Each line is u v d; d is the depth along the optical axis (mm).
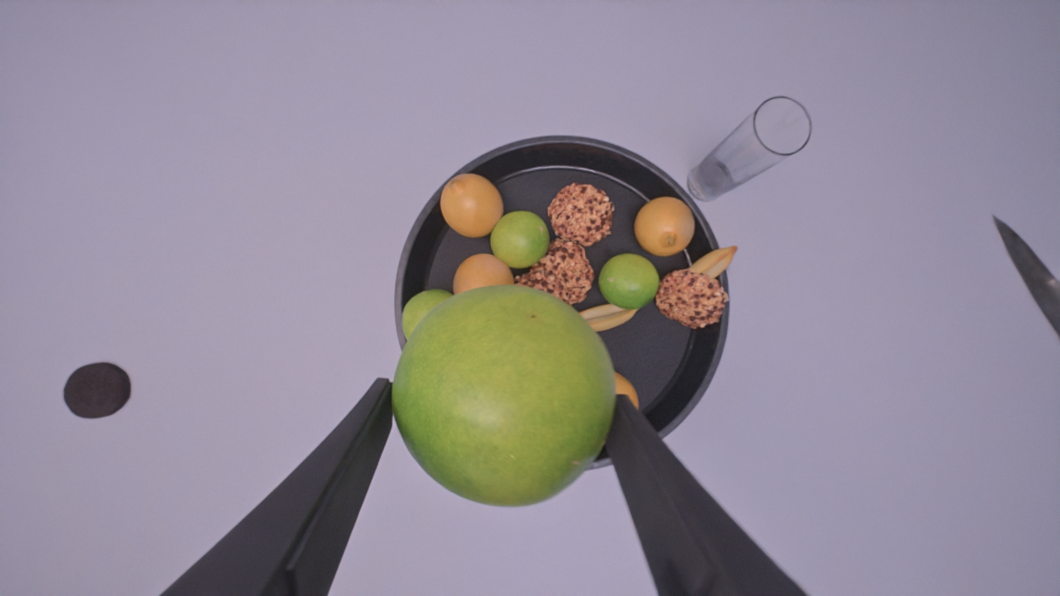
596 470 433
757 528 443
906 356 472
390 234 433
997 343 483
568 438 89
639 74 470
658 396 441
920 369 472
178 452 401
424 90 448
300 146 432
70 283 404
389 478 415
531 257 391
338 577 405
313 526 62
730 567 64
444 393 86
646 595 428
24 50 416
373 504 412
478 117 451
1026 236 497
